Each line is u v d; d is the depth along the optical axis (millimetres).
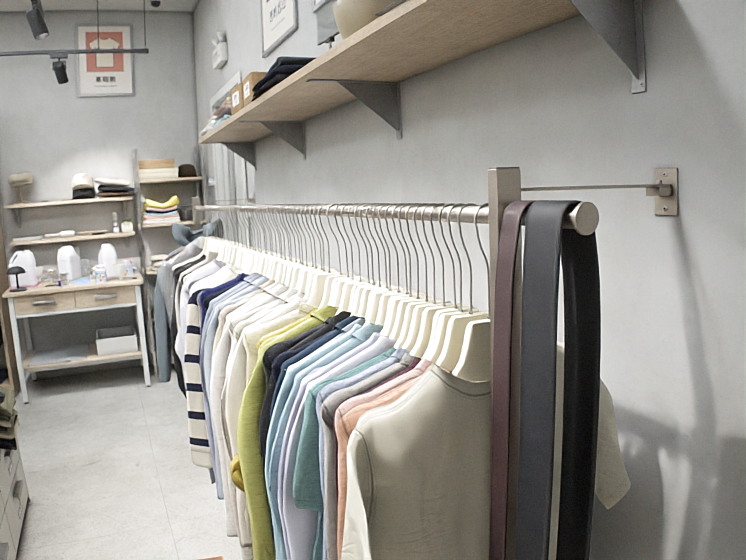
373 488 747
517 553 730
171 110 4760
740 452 786
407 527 756
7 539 1960
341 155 2066
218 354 1457
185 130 4828
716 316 815
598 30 849
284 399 1000
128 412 3753
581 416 702
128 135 4638
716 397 823
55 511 2464
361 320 1072
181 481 2784
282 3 2496
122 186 4493
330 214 1286
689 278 855
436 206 880
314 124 2285
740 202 761
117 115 4583
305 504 897
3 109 4203
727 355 801
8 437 2119
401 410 730
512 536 805
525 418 697
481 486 806
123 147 4633
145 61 4622
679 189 855
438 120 1468
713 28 760
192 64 4785
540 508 680
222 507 2532
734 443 795
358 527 718
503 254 705
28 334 4405
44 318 4509
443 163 1469
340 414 785
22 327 4441
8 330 4142
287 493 910
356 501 696
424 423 735
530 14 992
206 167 4635
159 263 4496
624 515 1009
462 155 1389
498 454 736
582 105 1021
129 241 4736
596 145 1003
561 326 1134
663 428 920
